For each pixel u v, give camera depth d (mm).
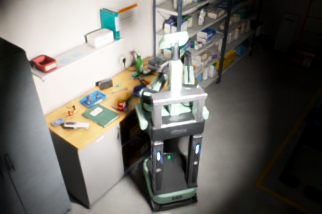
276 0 5606
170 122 2457
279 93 4720
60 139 2682
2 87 1959
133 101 3044
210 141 3872
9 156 2155
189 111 2580
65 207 2961
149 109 2569
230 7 4234
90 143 2658
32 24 2428
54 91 2863
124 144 3157
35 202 2605
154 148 2533
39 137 2363
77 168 2756
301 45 5707
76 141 2588
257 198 3187
